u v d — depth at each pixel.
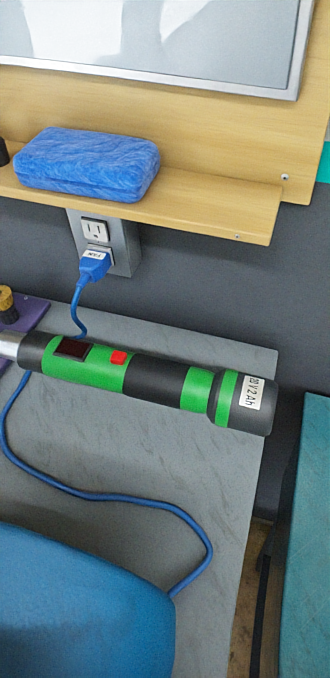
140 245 0.563
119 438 0.518
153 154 0.404
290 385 0.702
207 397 0.460
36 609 0.226
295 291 0.549
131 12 0.334
